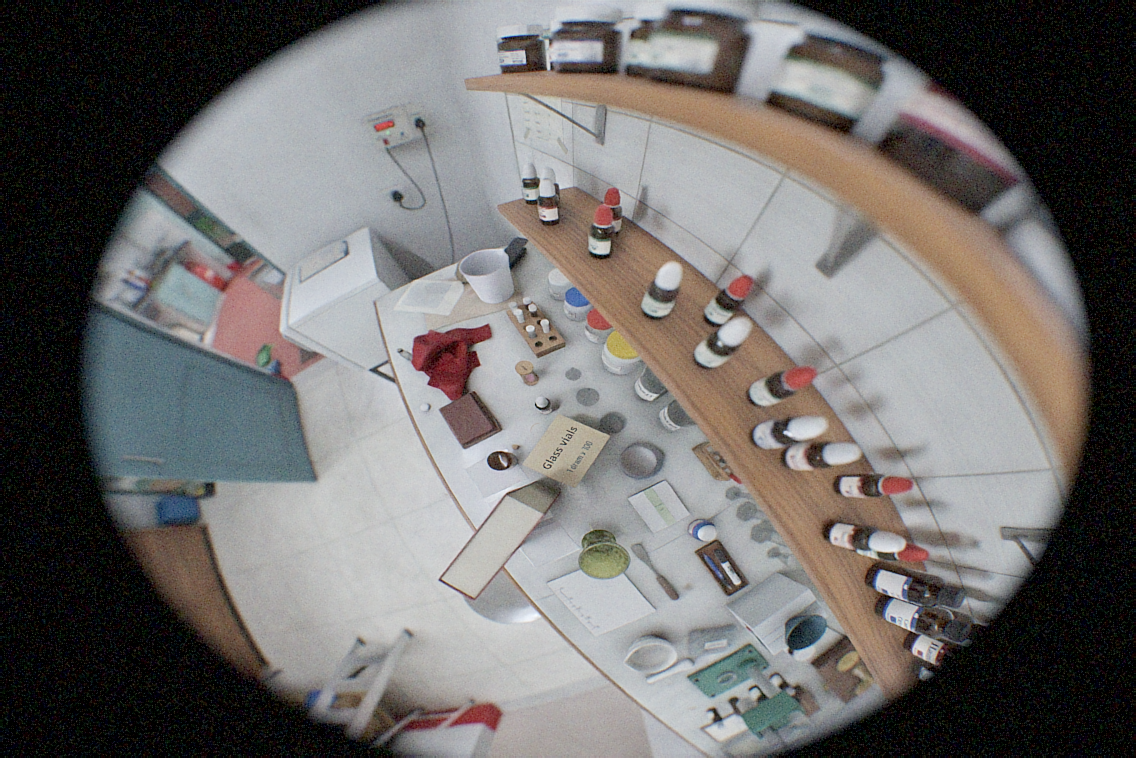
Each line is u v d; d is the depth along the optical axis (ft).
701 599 1.465
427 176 2.813
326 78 0.980
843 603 0.598
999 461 0.348
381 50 0.969
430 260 4.311
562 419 1.714
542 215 1.275
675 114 0.288
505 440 1.972
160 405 1.652
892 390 0.667
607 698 2.513
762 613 1.146
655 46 0.229
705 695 1.026
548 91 0.425
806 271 0.759
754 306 1.079
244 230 1.874
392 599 3.292
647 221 1.295
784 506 0.797
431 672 2.611
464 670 2.716
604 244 1.127
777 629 1.026
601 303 1.125
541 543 1.669
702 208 0.952
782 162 0.237
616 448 1.961
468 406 1.964
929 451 0.582
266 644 2.151
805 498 0.804
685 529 1.712
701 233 1.060
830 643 1.137
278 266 2.627
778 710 0.574
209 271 5.720
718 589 1.494
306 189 2.006
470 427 1.901
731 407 0.952
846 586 0.631
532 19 0.543
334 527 3.791
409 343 2.293
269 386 4.105
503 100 1.353
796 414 0.939
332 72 0.953
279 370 5.044
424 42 1.066
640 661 1.165
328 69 0.902
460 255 4.571
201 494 3.338
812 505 0.791
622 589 1.501
